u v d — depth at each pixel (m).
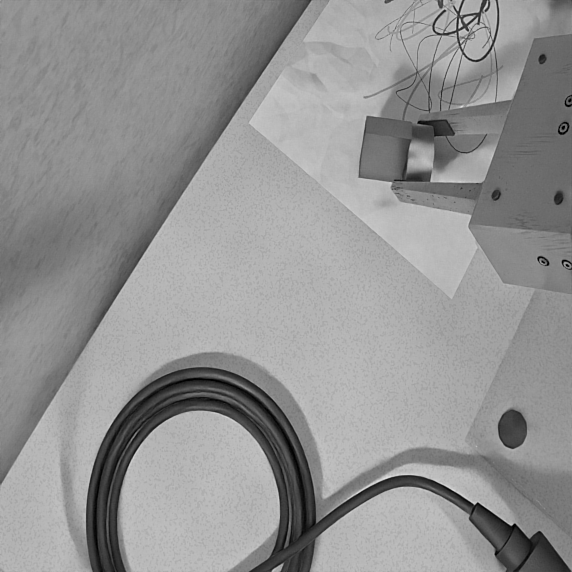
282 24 0.650
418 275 0.555
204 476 0.513
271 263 0.558
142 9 0.432
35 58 0.361
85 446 0.519
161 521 0.504
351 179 0.577
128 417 0.518
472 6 0.625
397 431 0.522
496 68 0.607
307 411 0.526
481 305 0.548
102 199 0.502
